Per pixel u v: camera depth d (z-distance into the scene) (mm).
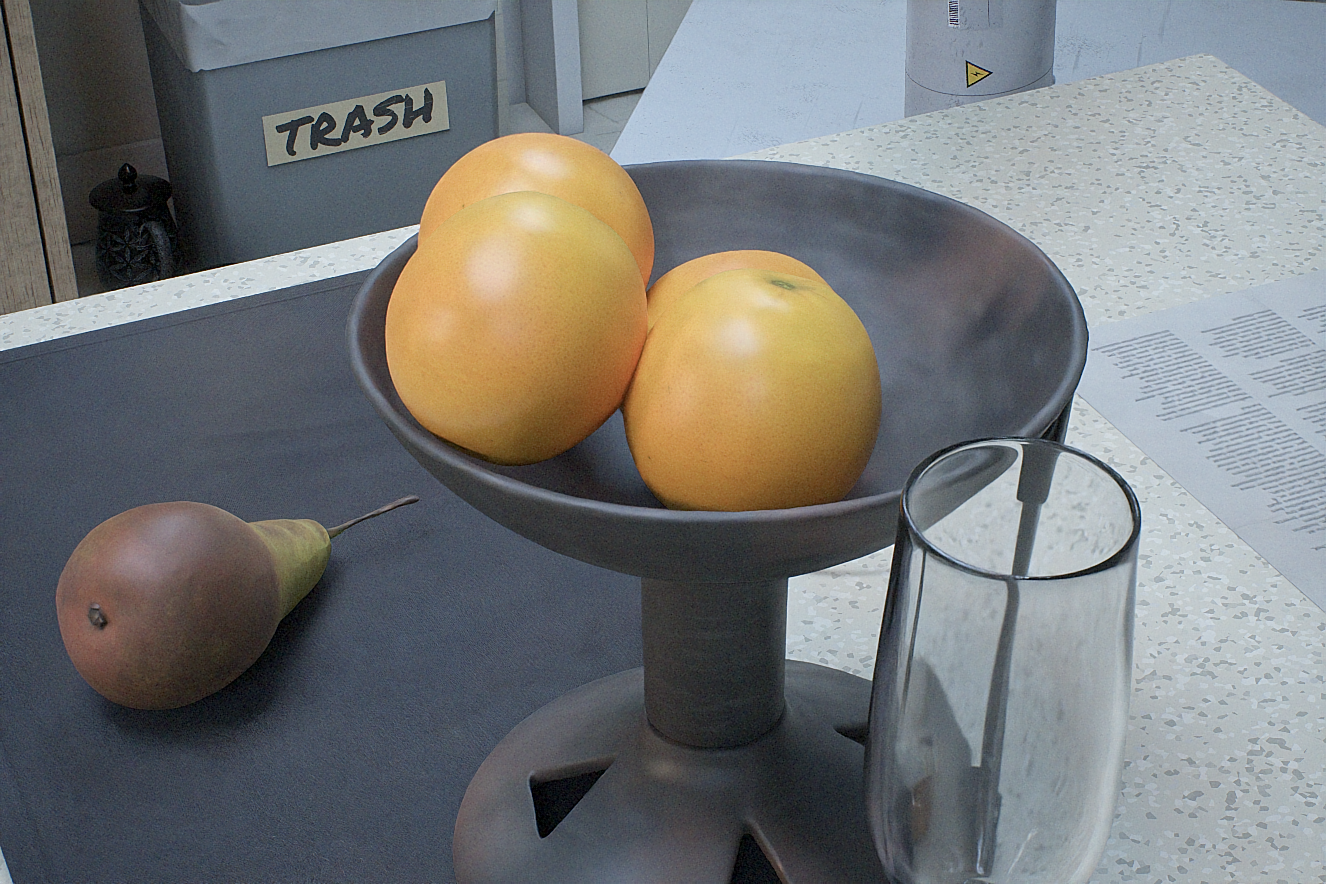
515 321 641
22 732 870
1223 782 834
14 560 956
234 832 824
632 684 837
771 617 751
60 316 1115
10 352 1085
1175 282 1111
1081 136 1233
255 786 843
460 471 652
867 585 931
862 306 781
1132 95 1269
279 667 896
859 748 796
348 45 2469
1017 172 1203
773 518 633
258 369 1067
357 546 957
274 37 2432
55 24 2676
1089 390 1038
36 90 2072
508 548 953
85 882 806
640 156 1650
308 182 2524
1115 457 997
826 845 764
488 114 2567
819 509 635
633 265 666
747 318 648
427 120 2541
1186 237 1145
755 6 1848
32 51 2055
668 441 653
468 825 804
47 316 1115
